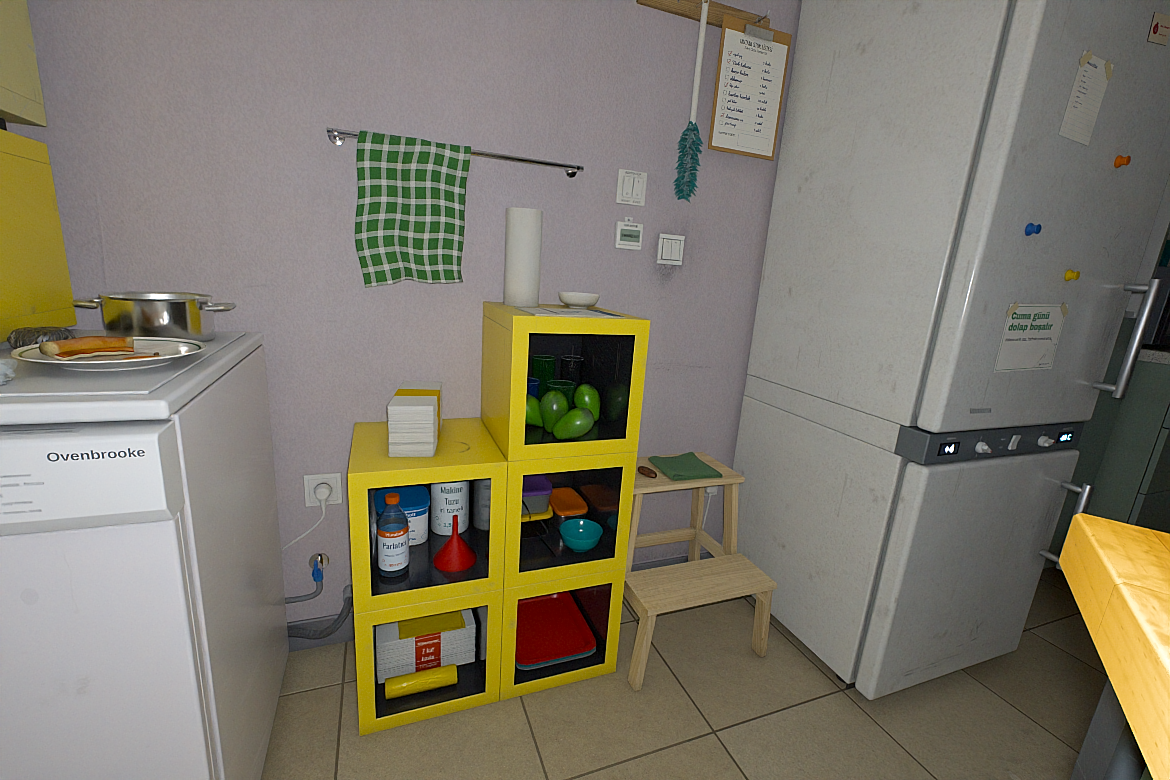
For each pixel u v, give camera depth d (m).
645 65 1.313
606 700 1.264
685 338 1.563
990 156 0.983
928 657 1.311
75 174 0.971
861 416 1.267
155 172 1.013
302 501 1.271
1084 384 1.260
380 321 1.233
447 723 1.170
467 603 1.139
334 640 1.379
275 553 1.182
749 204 1.528
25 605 0.593
